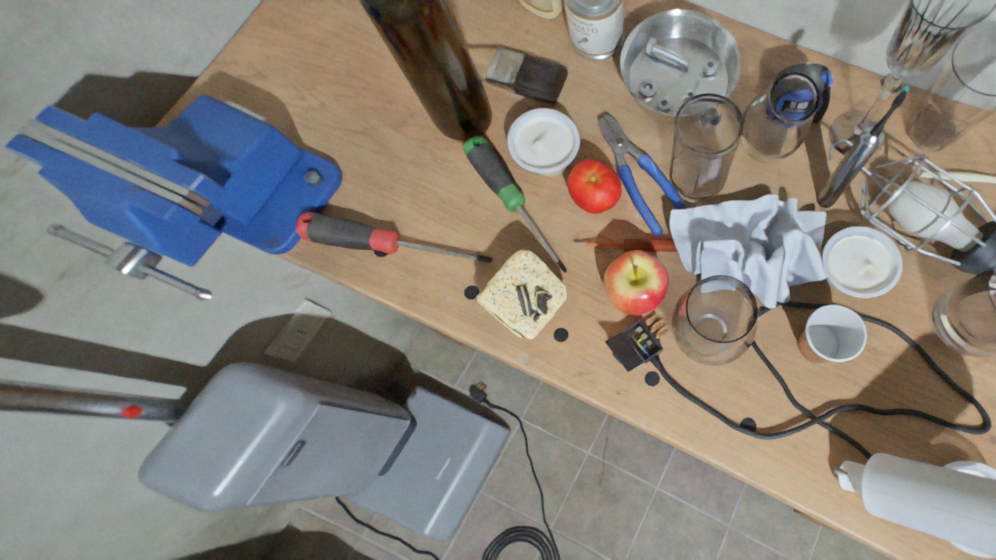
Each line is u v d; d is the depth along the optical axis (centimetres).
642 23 70.7
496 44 74.6
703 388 62.4
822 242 67.3
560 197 68.8
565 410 148.7
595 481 143.8
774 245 64.8
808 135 71.2
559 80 71.8
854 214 68.3
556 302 61.6
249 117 63.2
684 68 72.4
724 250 62.4
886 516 53.6
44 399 67.9
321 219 64.4
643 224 67.9
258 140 62.4
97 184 54.7
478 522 141.2
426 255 66.6
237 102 71.6
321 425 92.9
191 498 80.9
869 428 61.3
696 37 73.3
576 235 67.4
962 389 62.0
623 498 142.7
